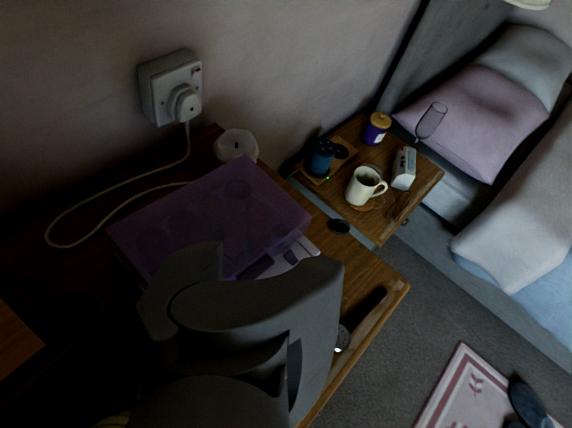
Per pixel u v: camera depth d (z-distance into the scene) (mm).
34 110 424
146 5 443
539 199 1190
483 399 1433
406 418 1340
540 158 1336
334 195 1098
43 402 339
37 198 512
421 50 1184
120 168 599
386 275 572
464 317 1628
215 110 691
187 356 149
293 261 480
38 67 396
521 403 1408
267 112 850
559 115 1772
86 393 406
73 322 443
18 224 517
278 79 789
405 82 1296
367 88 1283
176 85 518
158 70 492
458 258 1426
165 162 608
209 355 149
